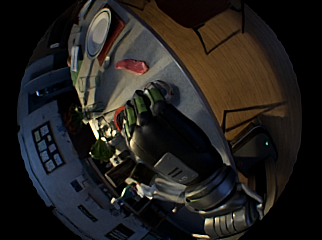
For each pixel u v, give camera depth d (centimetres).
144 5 77.1
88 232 90.9
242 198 6.0
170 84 25.1
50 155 139.8
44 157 123.3
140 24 22.2
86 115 41.5
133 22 22.8
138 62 26.5
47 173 112.4
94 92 49.1
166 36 86.0
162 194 48.2
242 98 70.6
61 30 77.8
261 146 51.0
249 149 58.0
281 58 28.1
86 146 187.5
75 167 180.0
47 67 143.2
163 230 225.2
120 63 30.2
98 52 32.8
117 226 159.4
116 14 23.7
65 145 182.2
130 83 32.1
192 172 9.1
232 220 5.1
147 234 187.6
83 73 52.5
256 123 61.3
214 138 23.4
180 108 25.9
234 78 69.2
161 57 23.5
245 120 74.3
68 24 71.8
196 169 9.1
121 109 28.5
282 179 42.1
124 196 52.4
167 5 36.1
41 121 143.9
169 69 23.7
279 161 52.1
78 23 44.0
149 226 176.2
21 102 72.4
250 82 61.5
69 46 65.8
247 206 5.1
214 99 86.2
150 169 43.5
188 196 8.9
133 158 48.0
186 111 25.3
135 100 12.8
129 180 66.0
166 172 10.8
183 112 25.8
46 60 121.2
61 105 169.9
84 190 167.9
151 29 23.5
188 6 31.5
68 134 165.1
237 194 6.6
